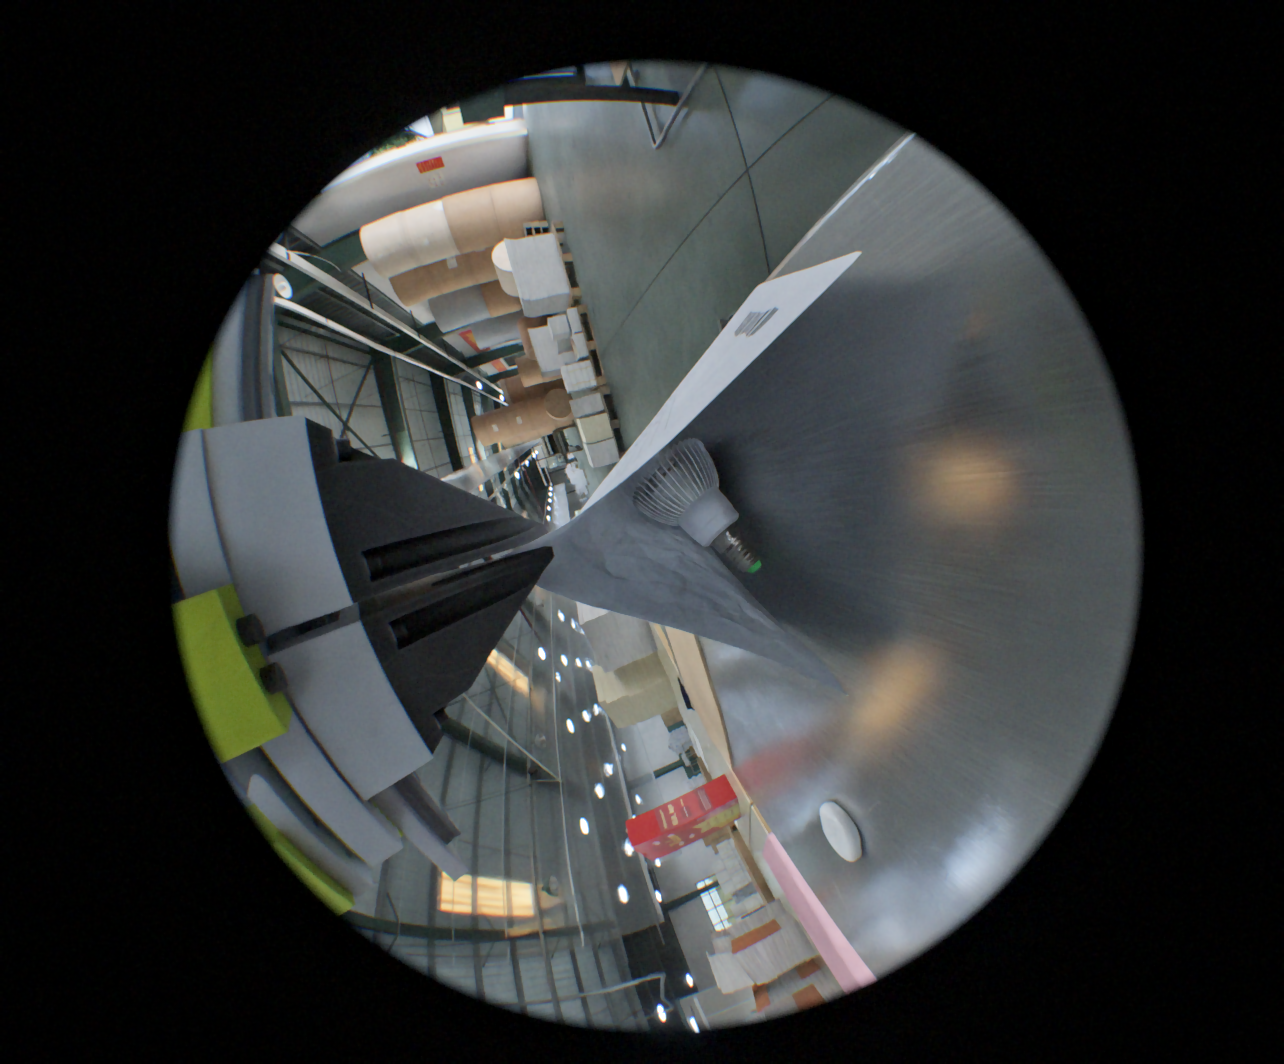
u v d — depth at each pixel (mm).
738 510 178
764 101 404
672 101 602
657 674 2113
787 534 140
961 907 59
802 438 107
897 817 108
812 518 119
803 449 109
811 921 496
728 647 298
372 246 2636
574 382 3660
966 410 51
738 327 88
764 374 112
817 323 79
